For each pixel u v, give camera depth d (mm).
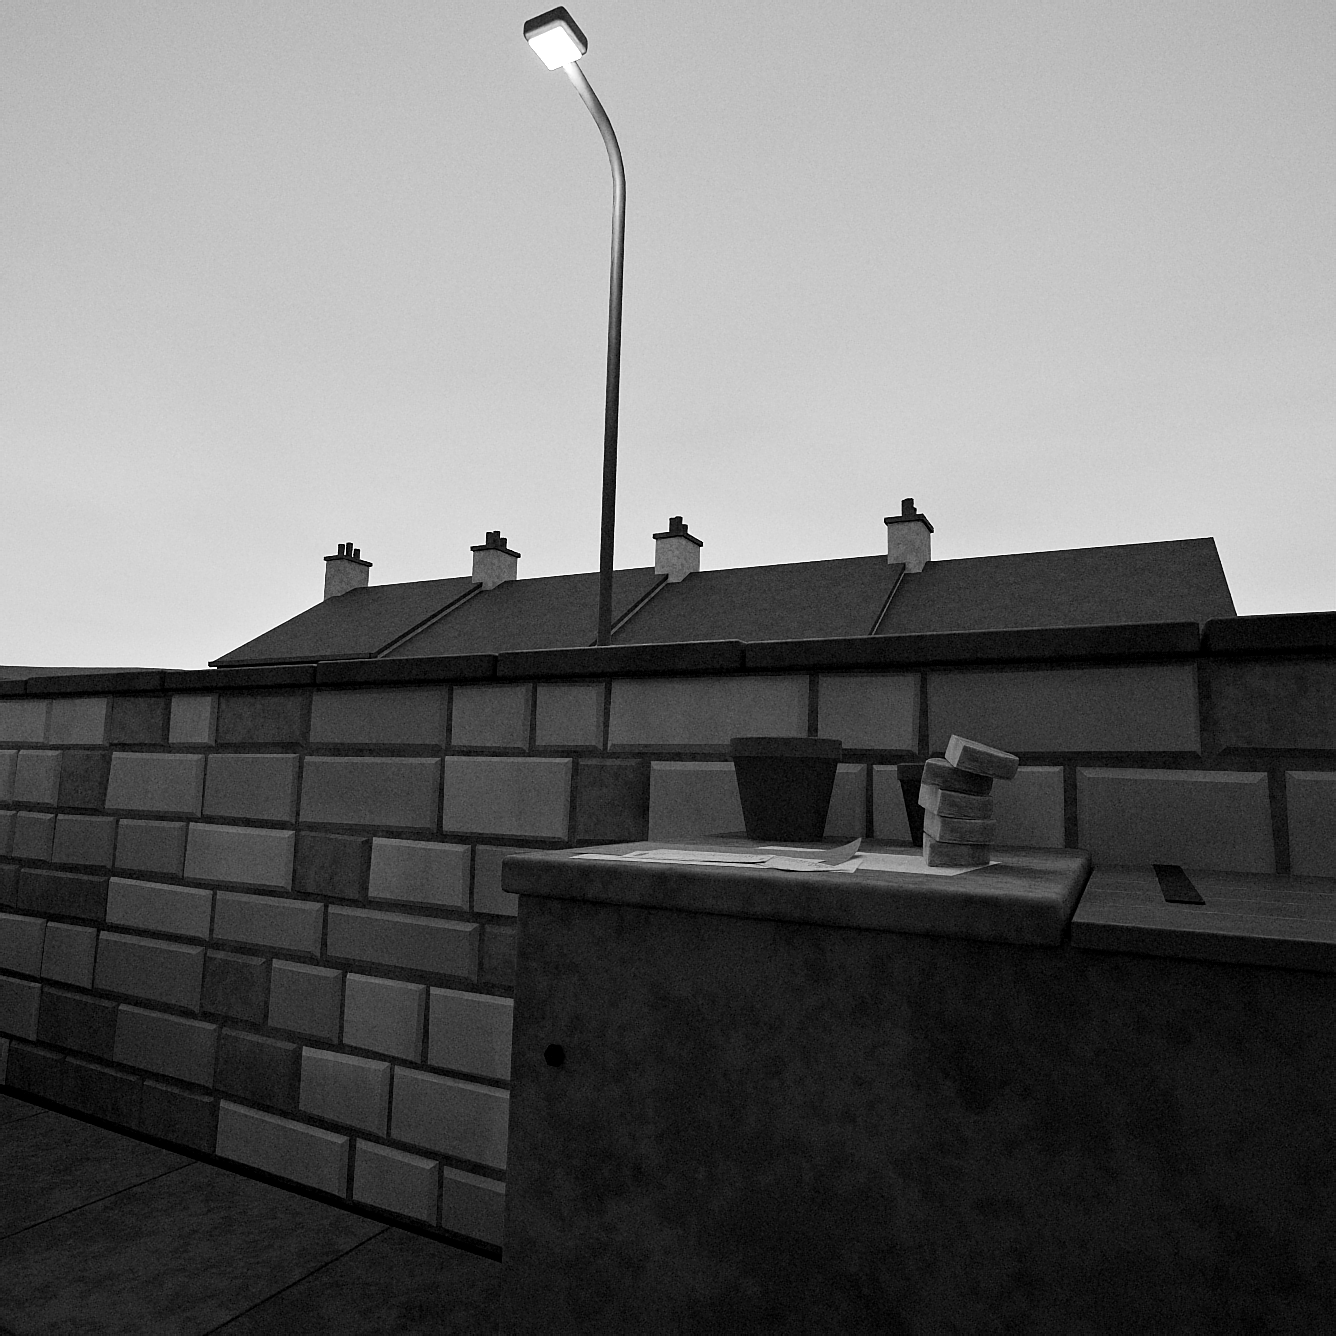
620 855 991
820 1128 793
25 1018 2451
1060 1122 708
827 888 796
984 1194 726
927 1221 743
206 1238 1723
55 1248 1671
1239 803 1233
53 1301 1505
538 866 938
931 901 754
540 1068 930
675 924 880
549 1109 919
